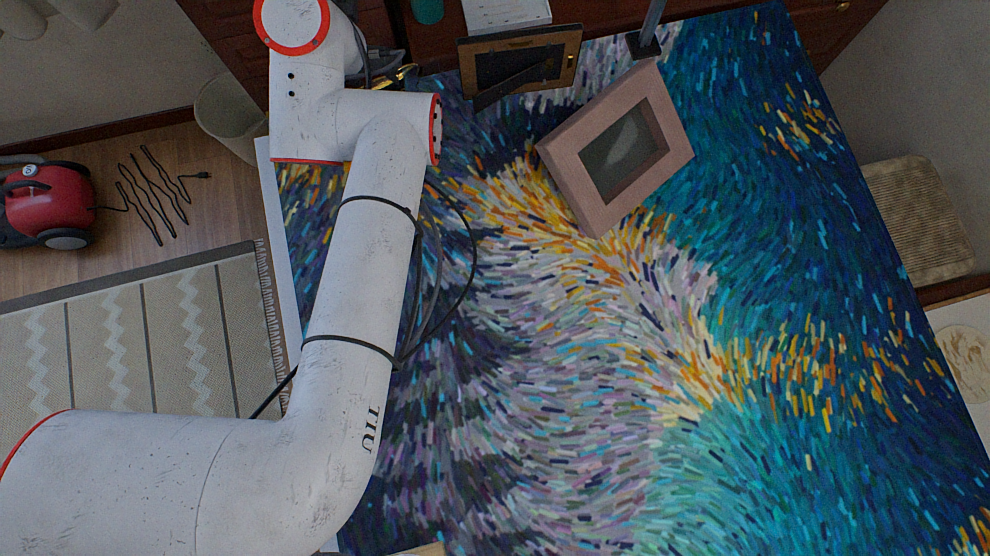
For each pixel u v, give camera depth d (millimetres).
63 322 1881
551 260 1017
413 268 1010
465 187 1051
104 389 1827
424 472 922
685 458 932
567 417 947
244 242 1960
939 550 899
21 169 1992
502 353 973
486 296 998
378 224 511
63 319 1884
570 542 897
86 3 1290
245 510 368
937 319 1383
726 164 1069
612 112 938
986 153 1409
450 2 1330
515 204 1044
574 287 1004
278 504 375
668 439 939
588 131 928
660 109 978
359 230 505
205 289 1916
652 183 1013
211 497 366
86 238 1885
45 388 1825
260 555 373
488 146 1073
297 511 380
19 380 1831
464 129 1082
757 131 1088
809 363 974
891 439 943
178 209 1995
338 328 454
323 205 1039
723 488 920
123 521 362
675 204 1047
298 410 422
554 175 950
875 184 1439
